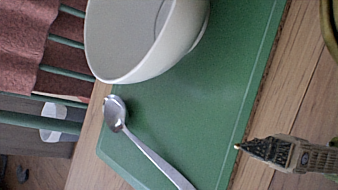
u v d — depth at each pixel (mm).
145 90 350
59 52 759
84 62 799
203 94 280
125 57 329
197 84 288
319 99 207
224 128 256
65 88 769
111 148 388
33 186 2773
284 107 225
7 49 651
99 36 335
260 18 245
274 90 233
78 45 720
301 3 228
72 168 479
